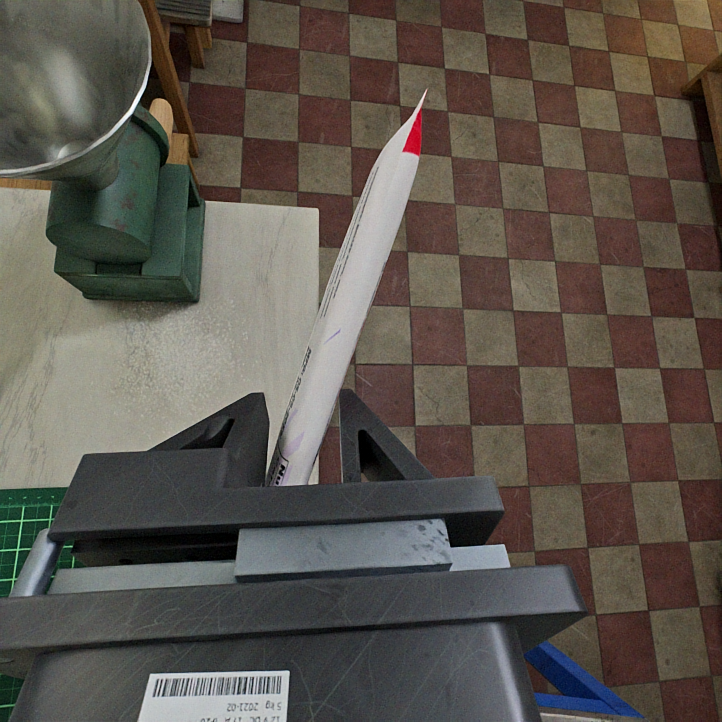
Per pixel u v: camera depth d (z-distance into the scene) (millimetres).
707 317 1610
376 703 61
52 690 62
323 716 60
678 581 1382
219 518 76
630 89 1779
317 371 115
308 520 76
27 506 398
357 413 125
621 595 1343
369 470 132
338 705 60
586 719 514
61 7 262
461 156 1576
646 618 1341
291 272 487
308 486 80
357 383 1343
